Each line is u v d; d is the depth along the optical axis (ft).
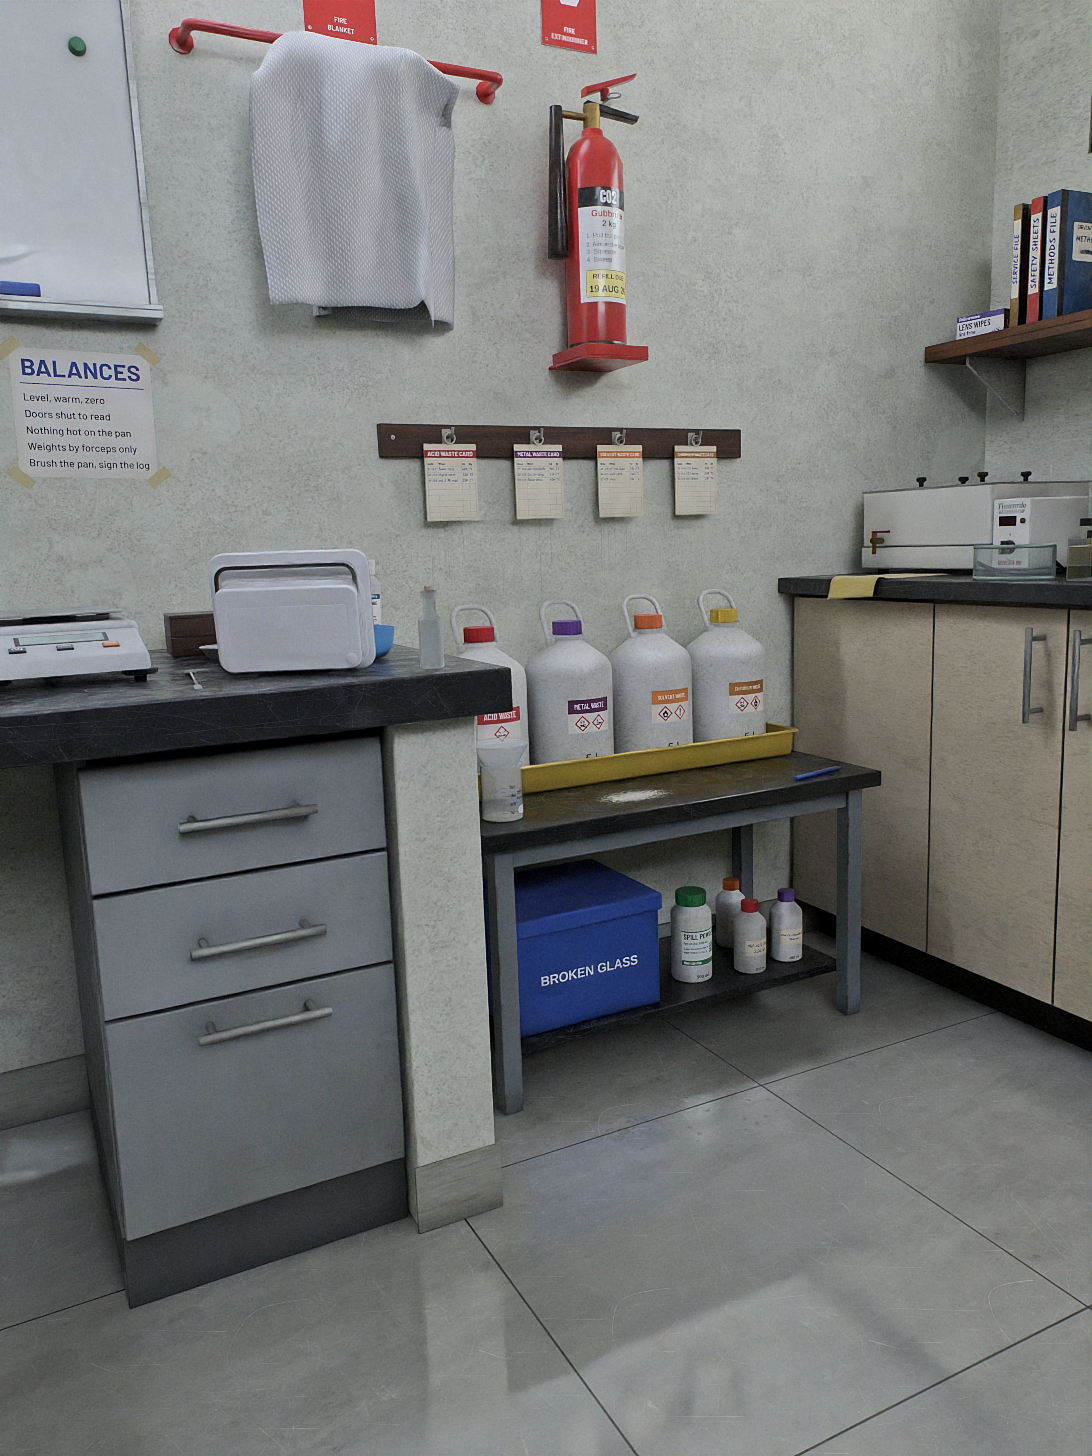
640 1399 4.096
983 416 8.933
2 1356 4.446
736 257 7.661
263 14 6.067
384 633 5.225
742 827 8.053
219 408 6.226
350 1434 3.987
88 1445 3.989
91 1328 4.581
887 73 8.041
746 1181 5.431
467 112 6.656
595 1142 5.823
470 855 4.986
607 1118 6.058
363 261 6.115
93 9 5.662
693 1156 5.662
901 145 8.187
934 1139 5.748
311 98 5.935
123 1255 4.672
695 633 7.923
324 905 4.774
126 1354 4.426
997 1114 5.972
